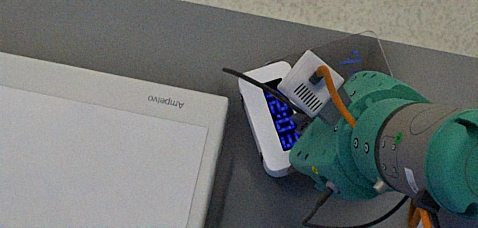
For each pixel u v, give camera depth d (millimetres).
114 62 891
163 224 816
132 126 838
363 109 631
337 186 650
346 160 631
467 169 491
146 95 846
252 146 868
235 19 899
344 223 850
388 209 852
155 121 839
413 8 1851
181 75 886
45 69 853
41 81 850
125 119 839
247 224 851
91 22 901
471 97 877
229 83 884
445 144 494
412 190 542
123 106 843
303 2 1858
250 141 870
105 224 816
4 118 841
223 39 895
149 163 829
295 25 897
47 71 853
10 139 836
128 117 840
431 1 1854
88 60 891
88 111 842
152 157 831
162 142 834
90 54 893
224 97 846
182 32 897
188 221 817
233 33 896
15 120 841
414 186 532
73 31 899
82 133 837
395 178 558
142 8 904
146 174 827
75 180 826
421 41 1834
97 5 905
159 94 846
